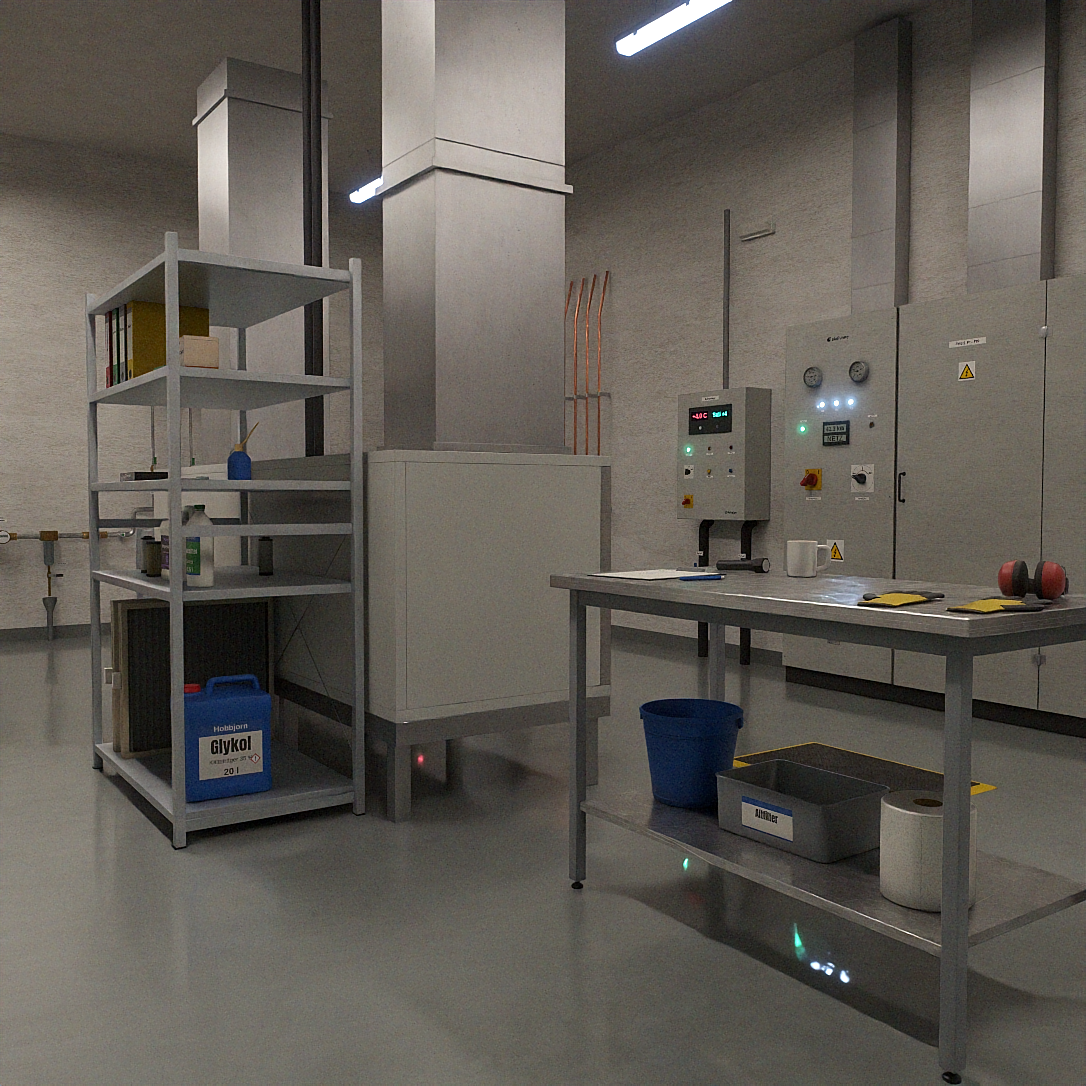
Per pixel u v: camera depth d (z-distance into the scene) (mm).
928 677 5384
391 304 3802
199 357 3421
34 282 7945
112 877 3014
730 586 2522
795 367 6067
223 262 3295
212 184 5467
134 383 3552
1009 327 4974
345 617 3763
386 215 3819
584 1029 2154
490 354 3664
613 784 3997
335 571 3827
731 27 6028
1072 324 4725
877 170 5915
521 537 3705
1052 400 4809
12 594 7935
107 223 8225
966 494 5181
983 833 3416
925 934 2024
